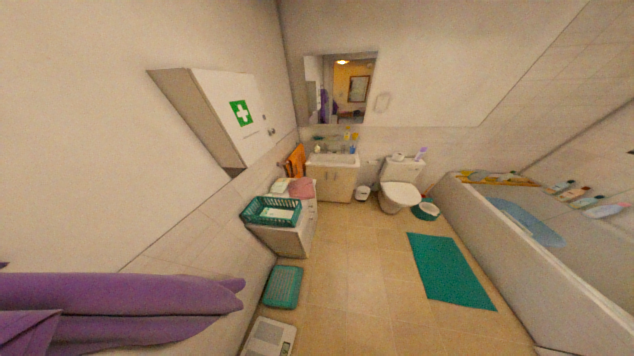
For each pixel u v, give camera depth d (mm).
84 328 246
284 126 1226
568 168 1264
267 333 956
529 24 834
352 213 1847
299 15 931
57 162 261
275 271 1160
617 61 893
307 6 897
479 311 1026
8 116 219
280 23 970
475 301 1069
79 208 288
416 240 1497
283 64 1081
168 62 402
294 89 1271
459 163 1617
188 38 444
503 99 1117
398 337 935
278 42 974
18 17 218
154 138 391
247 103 550
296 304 1082
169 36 398
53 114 252
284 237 915
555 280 827
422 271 1250
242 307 652
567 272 800
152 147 389
